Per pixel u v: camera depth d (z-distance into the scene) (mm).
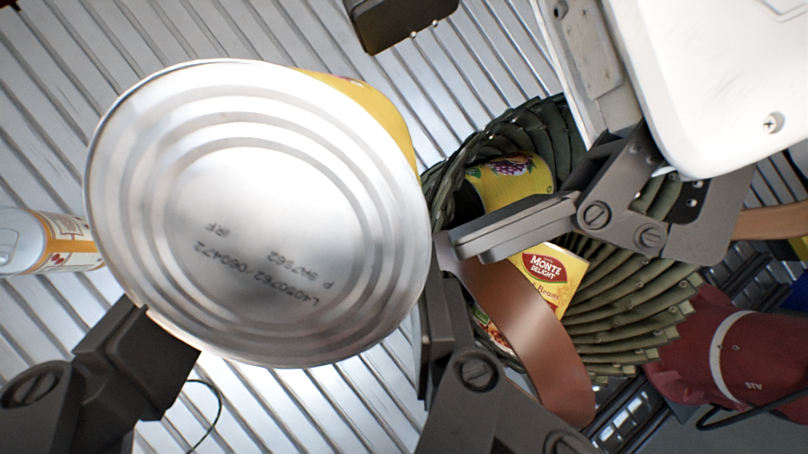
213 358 449
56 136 427
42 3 430
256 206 69
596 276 365
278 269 76
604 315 327
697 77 81
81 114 433
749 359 418
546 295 267
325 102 60
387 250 74
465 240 105
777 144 84
